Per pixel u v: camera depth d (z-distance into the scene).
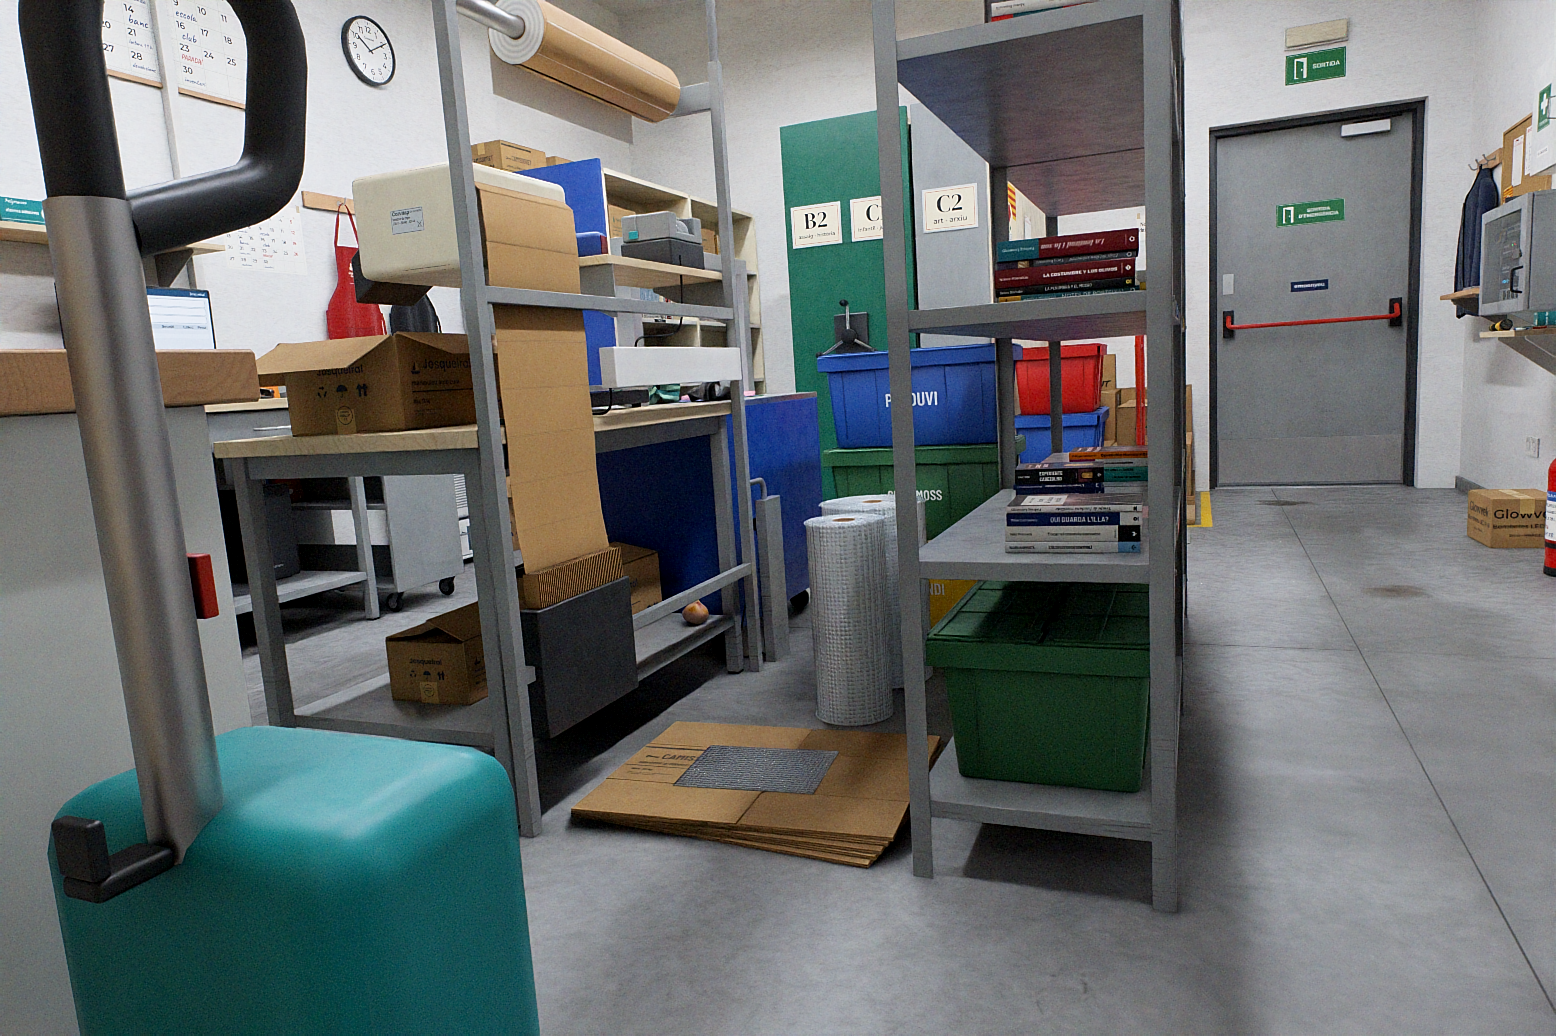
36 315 3.529
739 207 6.966
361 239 1.934
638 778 2.083
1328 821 1.791
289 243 4.513
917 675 1.631
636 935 1.564
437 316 5.345
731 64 6.824
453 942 0.469
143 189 0.435
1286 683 2.537
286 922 0.418
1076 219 6.136
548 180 5.217
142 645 0.428
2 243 3.430
